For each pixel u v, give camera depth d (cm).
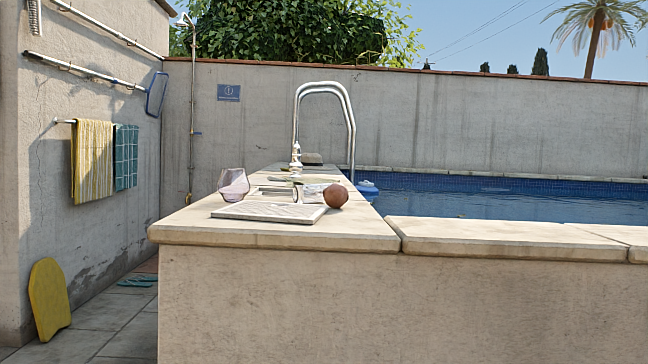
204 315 97.3
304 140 413.2
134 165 333.0
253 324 97.6
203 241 94.1
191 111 404.7
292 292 97.1
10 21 207.1
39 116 228.4
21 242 218.6
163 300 96.8
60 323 239.3
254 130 411.9
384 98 411.2
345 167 393.5
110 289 310.8
